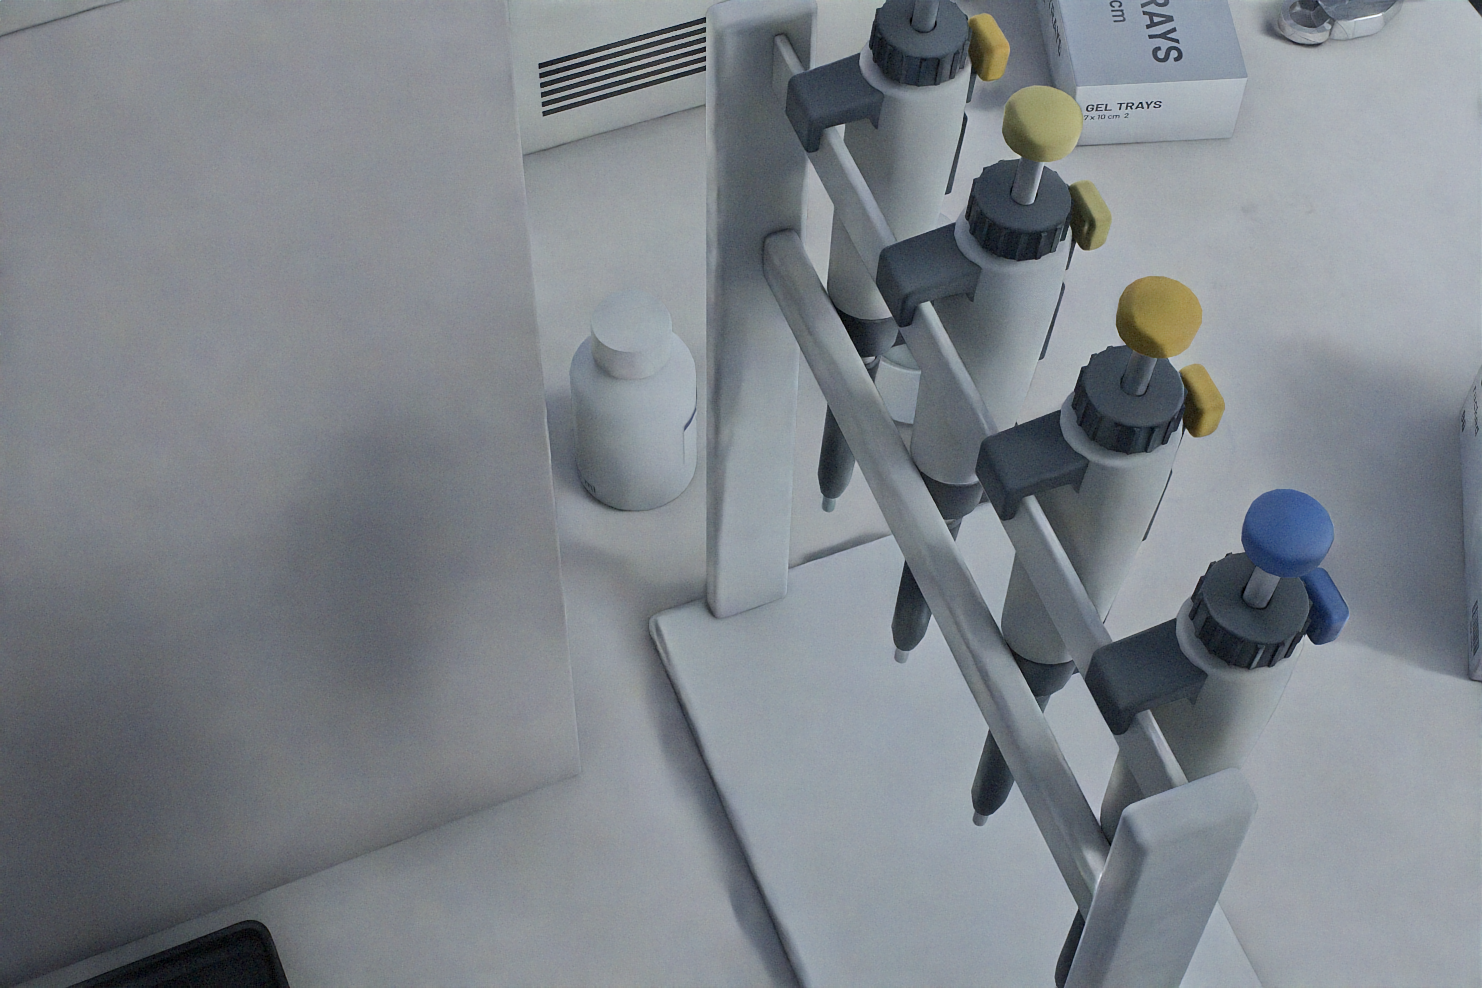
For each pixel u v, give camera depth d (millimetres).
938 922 863
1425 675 934
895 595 935
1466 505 968
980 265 615
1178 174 1066
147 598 700
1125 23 1059
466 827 893
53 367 604
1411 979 867
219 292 608
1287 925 877
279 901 876
